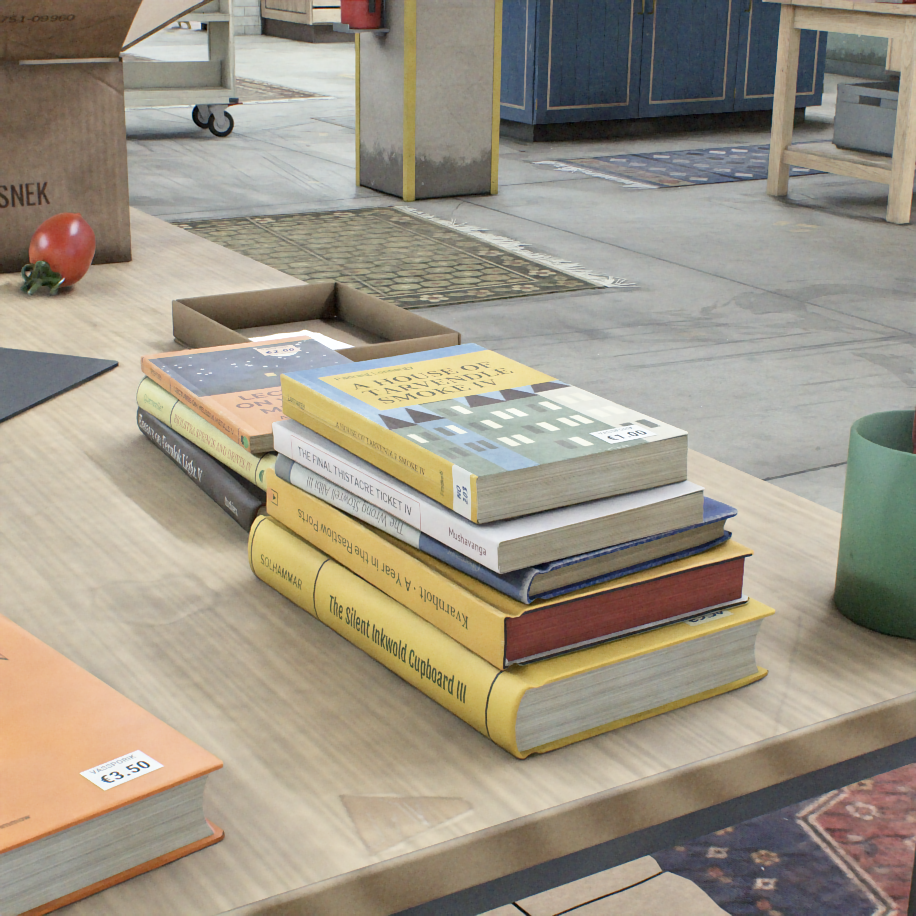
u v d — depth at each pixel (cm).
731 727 72.7
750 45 823.3
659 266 518.7
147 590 85.8
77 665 69.9
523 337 431.6
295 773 68.2
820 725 73.3
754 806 77.4
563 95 772.4
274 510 85.5
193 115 798.9
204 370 104.1
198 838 62.8
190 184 648.0
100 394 119.0
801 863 196.7
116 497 98.9
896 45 1019.2
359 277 494.2
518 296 474.7
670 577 73.8
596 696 71.5
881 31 589.4
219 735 71.2
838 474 332.4
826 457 342.5
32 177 154.3
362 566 78.3
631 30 781.9
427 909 68.2
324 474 78.9
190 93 758.9
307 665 77.8
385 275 497.5
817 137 812.9
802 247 551.6
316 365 105.5
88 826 59.2
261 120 834.9
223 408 96.5
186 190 634.8
